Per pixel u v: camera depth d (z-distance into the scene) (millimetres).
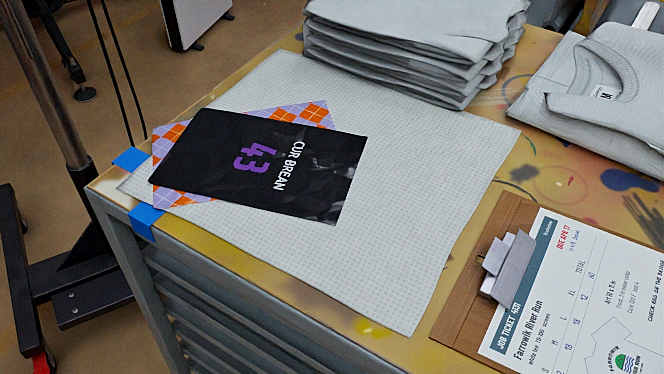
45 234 1835
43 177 2015
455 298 585
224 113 790
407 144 749
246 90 831
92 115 2255
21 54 1102
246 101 813
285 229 650
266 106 805
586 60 837
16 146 2129
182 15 2425
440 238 641
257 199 678
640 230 651
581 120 732
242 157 728
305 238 641
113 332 1592
